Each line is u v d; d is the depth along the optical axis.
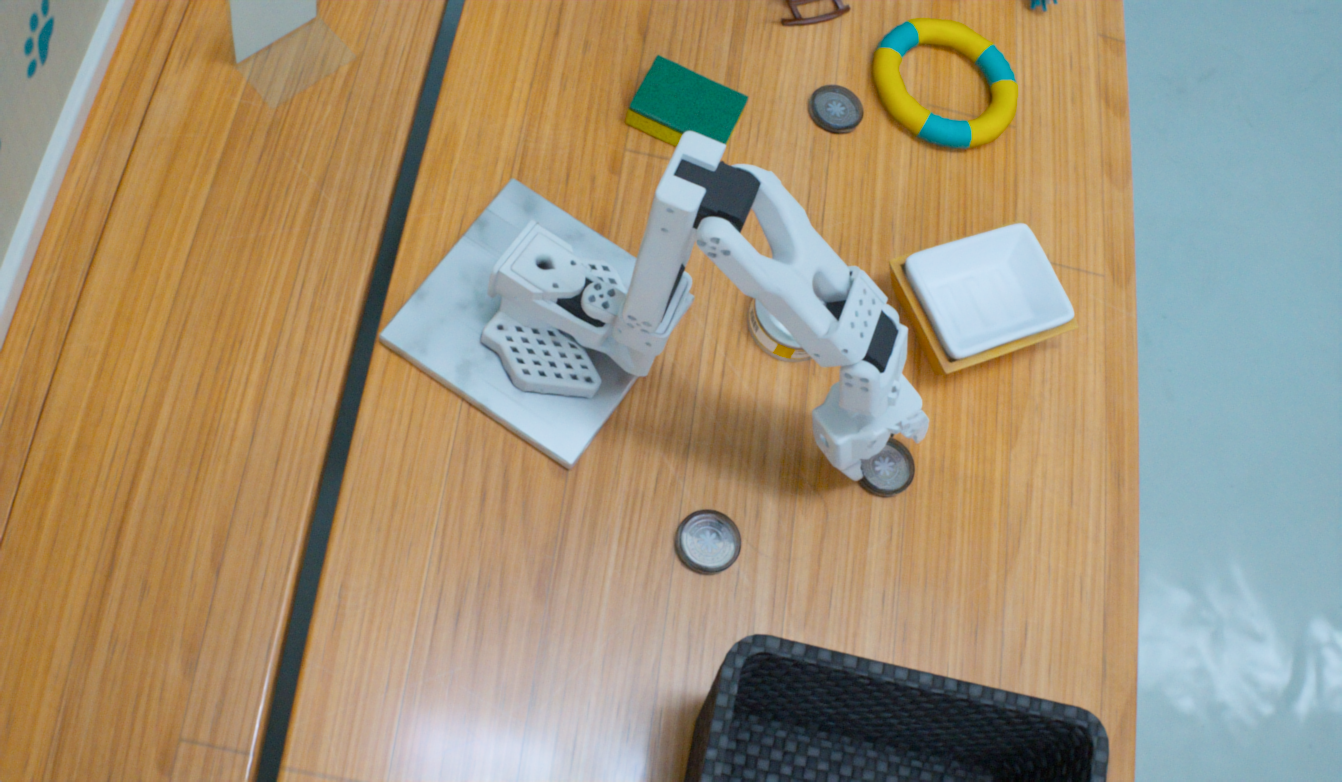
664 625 0.918
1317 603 1.938
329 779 0.834
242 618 0.864
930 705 0.834
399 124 1.028
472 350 0.954
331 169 1.002
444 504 0.919
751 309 1.010
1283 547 1.962
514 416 0.942
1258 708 1.852
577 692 0.889
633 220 1.033
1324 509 2.004
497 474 0.935
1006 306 1.045
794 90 1.112
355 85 1.034
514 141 1.038
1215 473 1.986
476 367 0.950
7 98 0.834
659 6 1.117
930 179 1.106
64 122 0.941
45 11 0.862
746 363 1.006
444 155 1.021
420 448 0.930
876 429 0.887
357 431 0.926
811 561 0.958
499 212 1.000
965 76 1.157
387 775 0.843
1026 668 0.960
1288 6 2.425
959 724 0.856
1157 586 1.892
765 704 0.880
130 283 0.935
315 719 0.846
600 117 1.063
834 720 0.885
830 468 0.988
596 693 0.891
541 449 0.943
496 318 0.948
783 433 0.991
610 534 0.935
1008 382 1.047
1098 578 0.999
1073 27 1.209
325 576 0.883
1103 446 1.044
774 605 0.940
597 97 1.069
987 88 1.157
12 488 0.862
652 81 1.057
